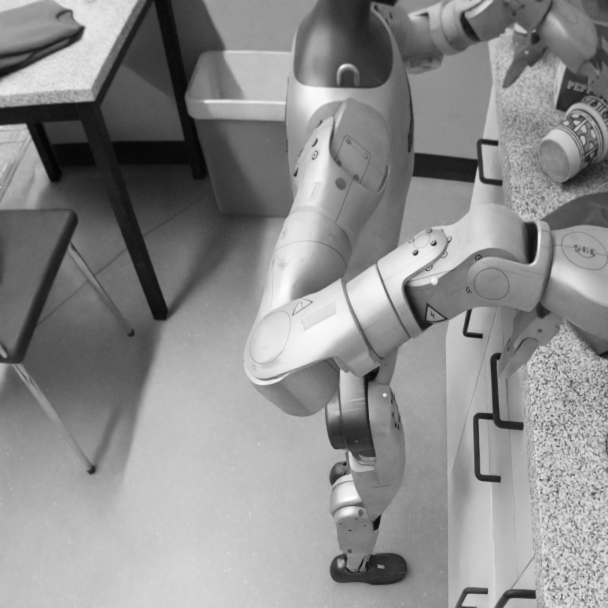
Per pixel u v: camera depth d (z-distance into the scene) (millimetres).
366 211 514
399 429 941
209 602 1463
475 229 401
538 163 832
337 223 489
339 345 429
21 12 1150
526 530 737
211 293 1830
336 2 496
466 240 403
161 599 1454
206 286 1840
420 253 417
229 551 1518
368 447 922
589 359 698
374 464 985
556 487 628
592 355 701
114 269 1843
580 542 606
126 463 1586
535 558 623
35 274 1244
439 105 1870
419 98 1851
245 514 1560
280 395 463
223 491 1579
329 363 475
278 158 1762
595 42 687
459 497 1320
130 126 1910
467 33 726
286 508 1576
